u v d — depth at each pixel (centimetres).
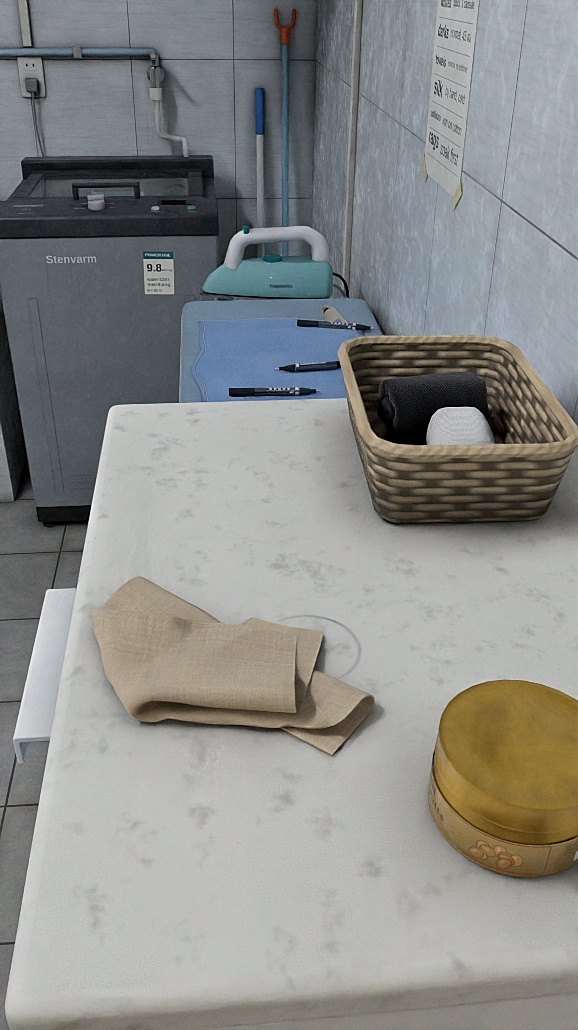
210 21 250.1
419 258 144.1
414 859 41.9
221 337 162.3
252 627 55.2
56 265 219.2
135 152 267.1
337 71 218.8
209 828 43.3
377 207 176.5
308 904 39.8
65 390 237.2
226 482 72.1
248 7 249.1
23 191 228.8
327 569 62.0
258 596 59.3
